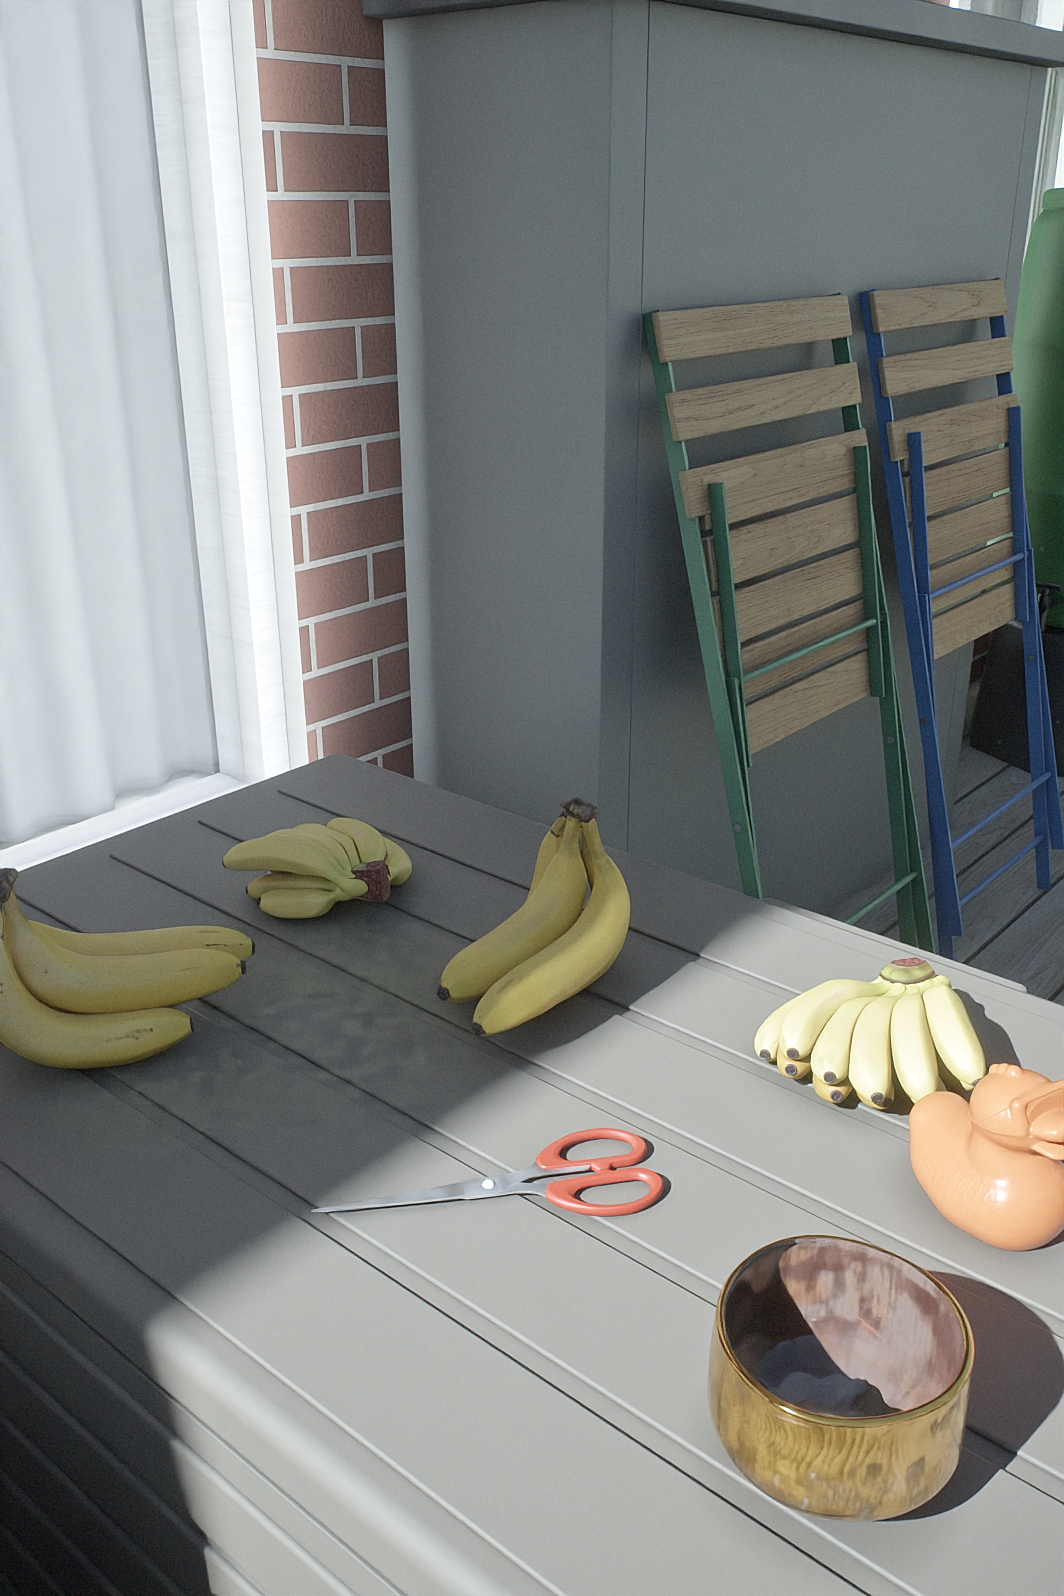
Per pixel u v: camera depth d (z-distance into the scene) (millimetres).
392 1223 731
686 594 1693
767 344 1620
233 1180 764
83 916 1048
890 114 1766
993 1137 695
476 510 1649
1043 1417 613
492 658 1708
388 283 1620
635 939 1013
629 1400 623
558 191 1435
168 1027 860
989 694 2874
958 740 2490
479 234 1520
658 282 1494
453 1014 919
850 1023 832
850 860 2266
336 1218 736
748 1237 721
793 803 2057
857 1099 831
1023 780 2765
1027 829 2549
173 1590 756
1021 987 985
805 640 1721
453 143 1505
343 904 1064
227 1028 910
